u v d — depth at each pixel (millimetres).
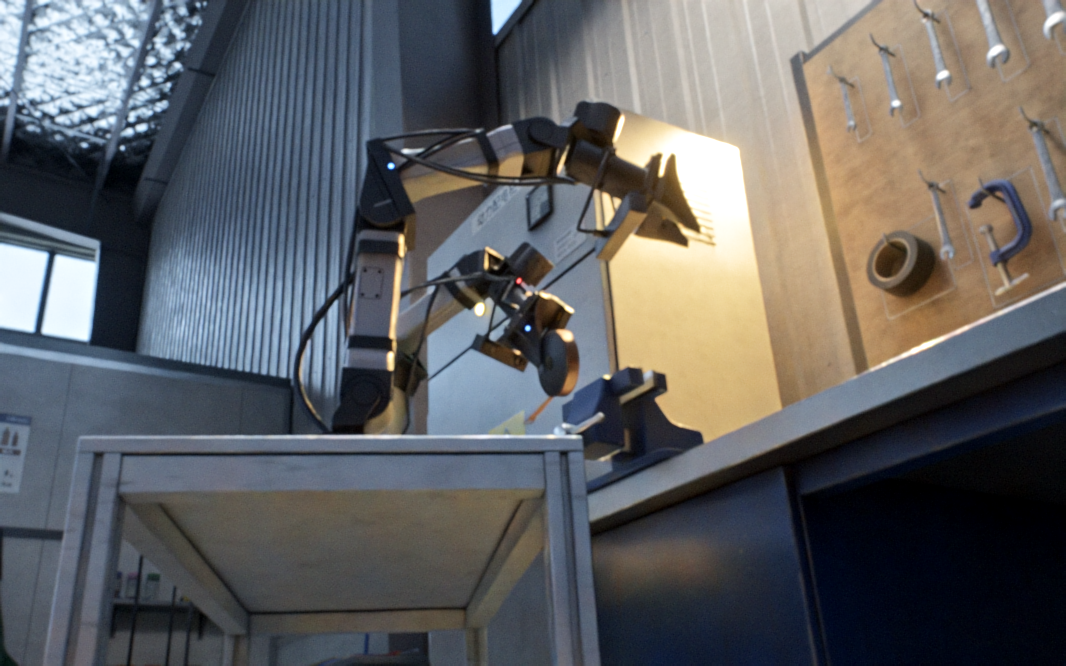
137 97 11871
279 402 5733
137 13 10607
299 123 6899
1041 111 1590
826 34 2341
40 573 4718
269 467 882
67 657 797
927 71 1811
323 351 5408
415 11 4037
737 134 2570
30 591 4665
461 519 1157
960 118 1727
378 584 1528
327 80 6425
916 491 1151
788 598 1007
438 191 1303
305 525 1150
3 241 12732
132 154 12922
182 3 10460
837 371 2121
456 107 3944
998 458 1082
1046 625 1184
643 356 1844
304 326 5858
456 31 4122
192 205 10541
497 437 922
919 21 1849
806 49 2372
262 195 7475
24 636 4579
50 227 12579
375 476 892
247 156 8310
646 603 1208
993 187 1600
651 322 1892
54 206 12841
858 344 1879
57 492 4901
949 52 1774
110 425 5167
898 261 1791
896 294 1738
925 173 1773
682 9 2903
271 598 1601
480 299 1724
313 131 6510
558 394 1500
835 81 2017
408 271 3335
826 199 2023
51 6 10505
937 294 1703
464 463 908
